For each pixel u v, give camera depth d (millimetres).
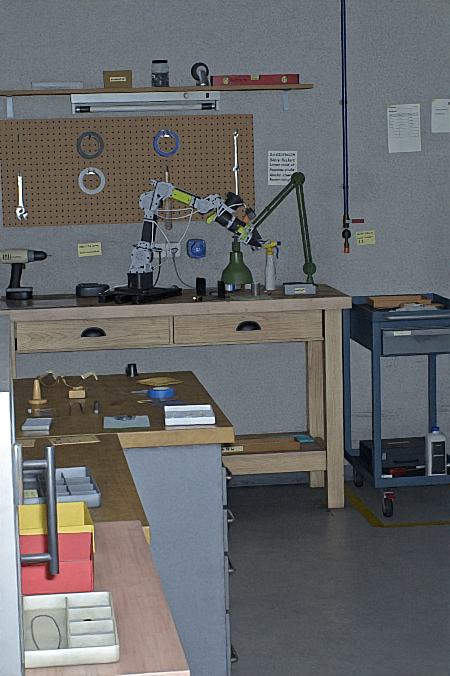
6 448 1279
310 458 6672
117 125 6842
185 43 6859
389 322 6410
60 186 6842
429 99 7033
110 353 6986
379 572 5718
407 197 7076
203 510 3816
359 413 7172
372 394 6455
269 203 6996
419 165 7065
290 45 6920
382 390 7173
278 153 6972
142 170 6880
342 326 6996
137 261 6581
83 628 2185
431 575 5664
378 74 6988
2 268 6876
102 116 6851
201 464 3801
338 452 6661
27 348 6442
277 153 6972
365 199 7051
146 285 6600
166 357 7022
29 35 6767
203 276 6998
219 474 3810
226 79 6722
